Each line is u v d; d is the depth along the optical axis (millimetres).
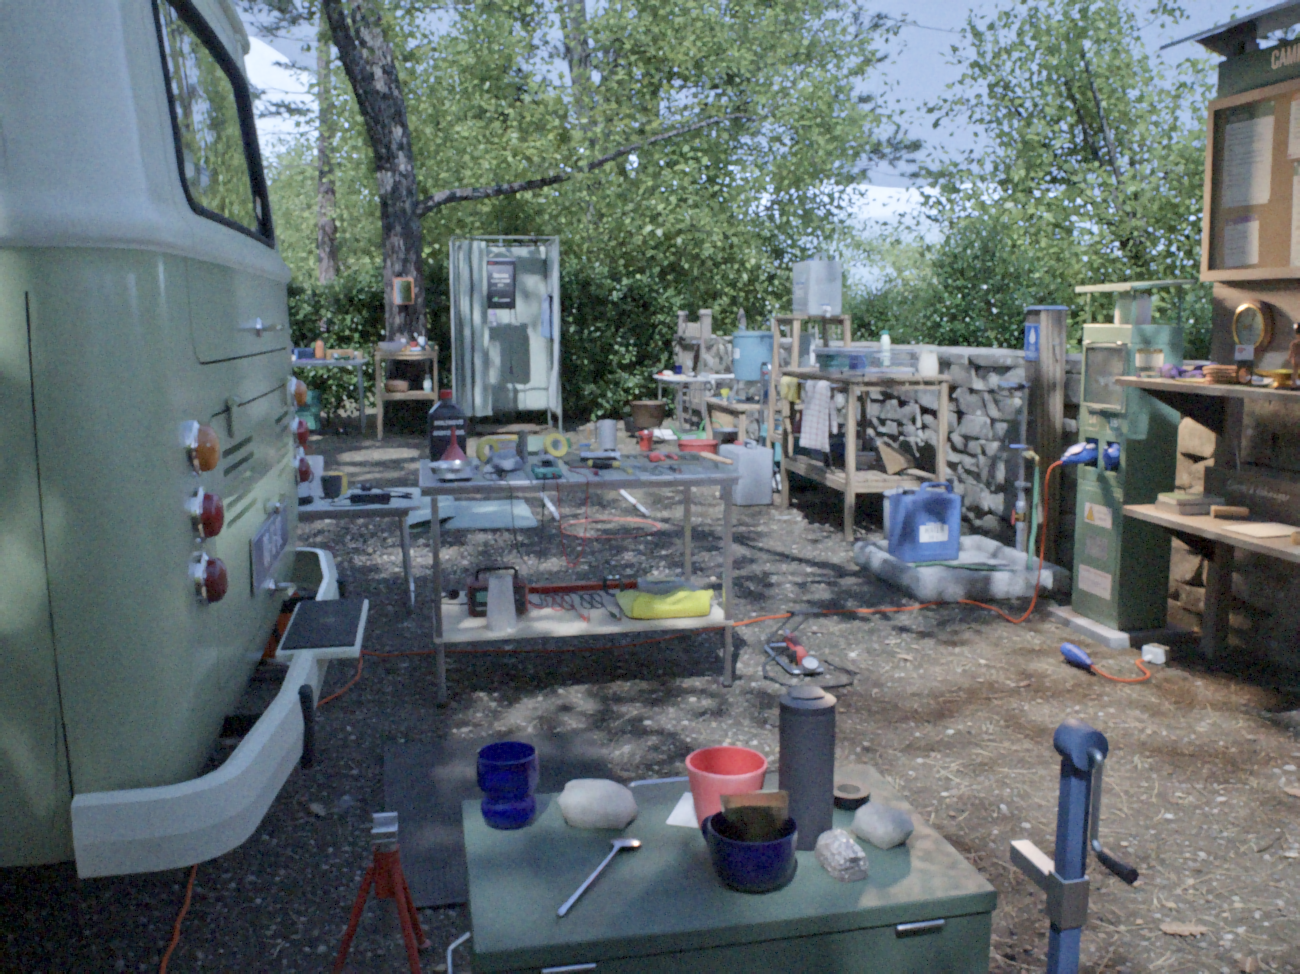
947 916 1322
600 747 2869
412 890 2121
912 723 3012
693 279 12588
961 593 4287
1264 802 2475
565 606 3485
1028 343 4634
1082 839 1472
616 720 3066
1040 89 8851
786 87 12535
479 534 5776
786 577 4756
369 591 4559
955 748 2841
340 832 2391
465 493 3099
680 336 11629
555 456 3612
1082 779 1459
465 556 5244
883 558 4662
